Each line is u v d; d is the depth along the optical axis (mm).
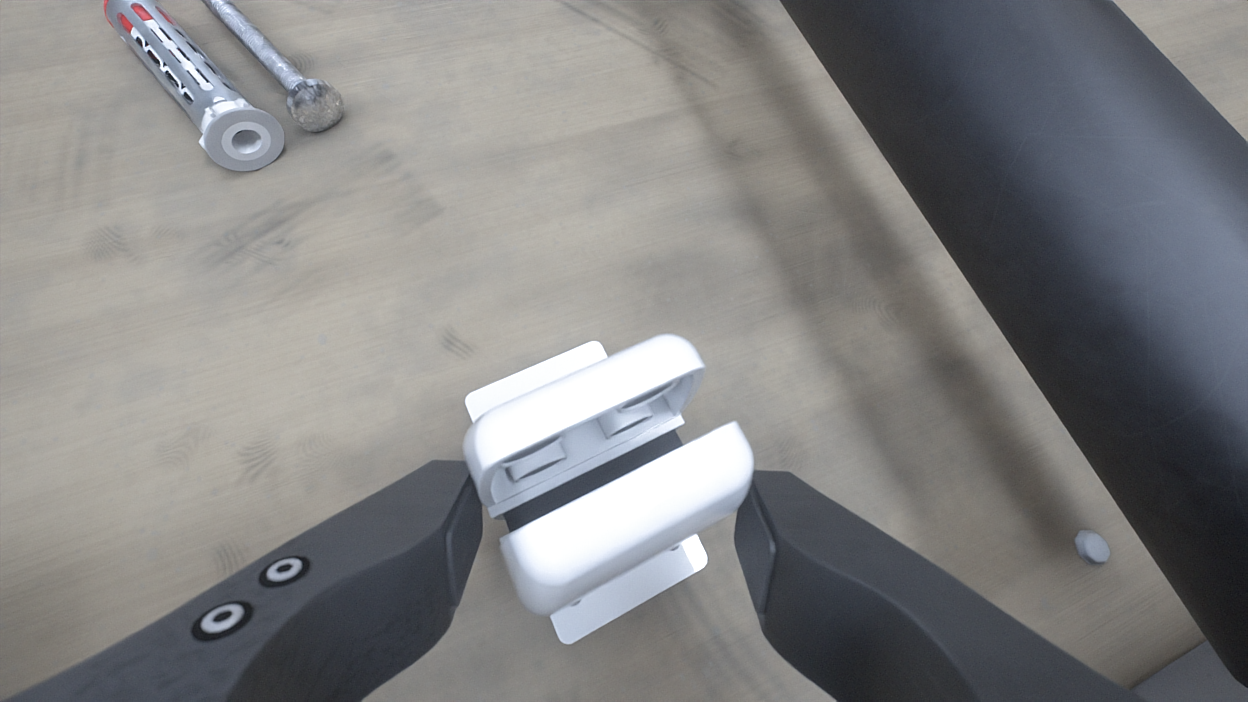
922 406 189
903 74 141
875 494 176
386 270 188
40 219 183
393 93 217
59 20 214
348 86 216
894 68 142
